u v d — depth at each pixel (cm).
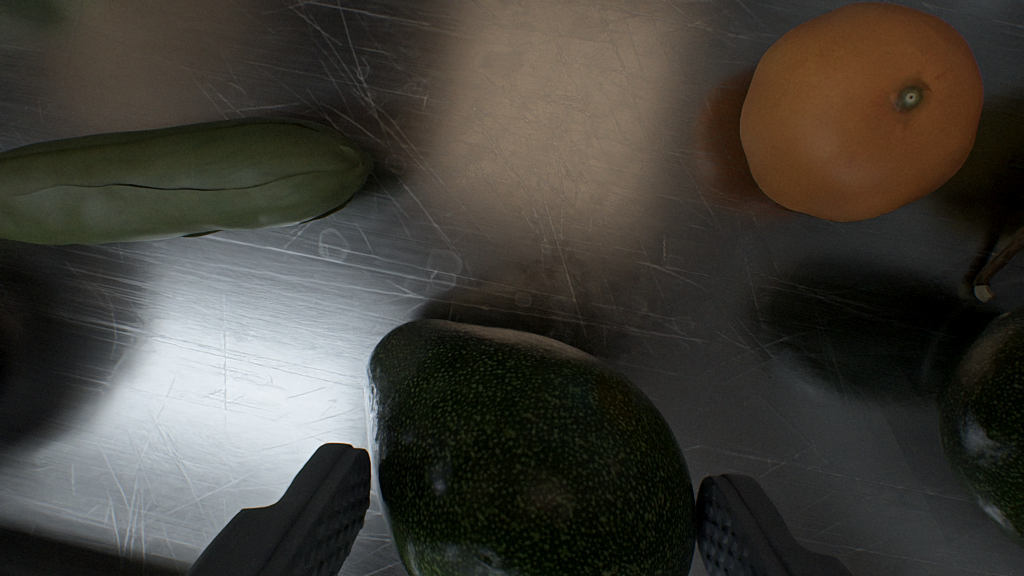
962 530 18.3
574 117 16.8
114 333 18.9
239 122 14.1
